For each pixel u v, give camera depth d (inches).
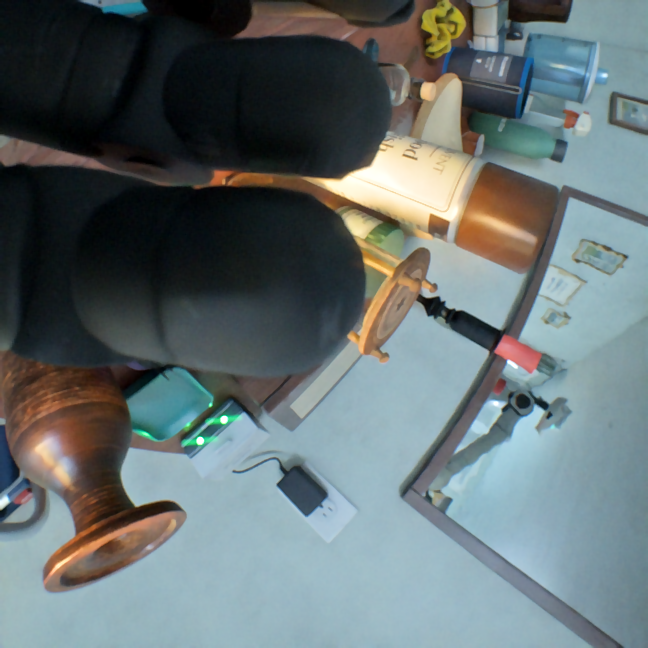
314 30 15.14
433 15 14.04
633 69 28.33
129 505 4.34
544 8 18.28
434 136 16.95
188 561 12.94
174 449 13.78
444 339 18.71
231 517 14.65
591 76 19.79
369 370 19.17
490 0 17.15
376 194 8.83
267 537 13.33
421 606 8.60
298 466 15.50
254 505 14.94
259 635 9.24
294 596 10.53
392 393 17.58
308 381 12.72
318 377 13.32
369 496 13.64
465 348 17.73
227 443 12.82
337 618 9.22
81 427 5.01
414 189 7.82
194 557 13.09
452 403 15.74
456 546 10.17
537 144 21.38
